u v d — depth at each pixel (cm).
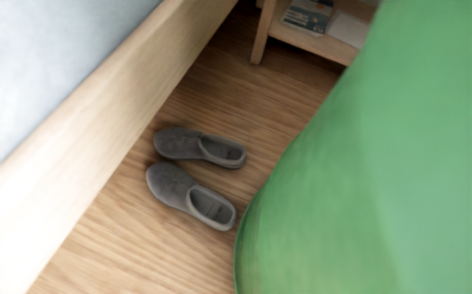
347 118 17.5
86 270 58.4
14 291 31.1
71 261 58.8
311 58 101.0
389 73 13.6
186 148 69.5
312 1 91.3
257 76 92.9
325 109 24.7
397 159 11.4
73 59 28.9
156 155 73.6
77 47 28.8
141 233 63.5
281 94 90.3
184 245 63.5
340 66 100.9
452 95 9.3
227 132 80.2
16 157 25.7
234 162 69.9
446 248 9.1
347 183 15.6
